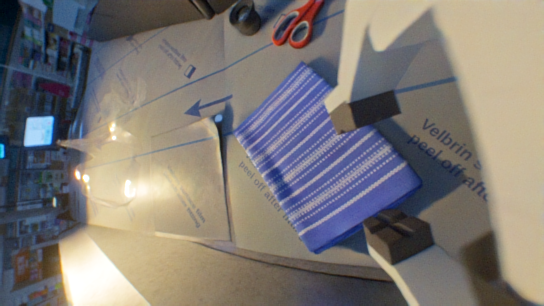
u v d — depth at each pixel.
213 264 0.211
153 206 0.339
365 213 0.156
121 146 0.403
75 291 0.174
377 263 0.162
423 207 0.144
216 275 0.184
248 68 0.267
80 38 2.781
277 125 0.222
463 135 0.129
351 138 0.174
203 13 0.306
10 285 3.871
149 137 0.359
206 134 0.298
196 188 0.298
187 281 0.172
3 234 3.776
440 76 0.139
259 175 0.245
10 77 4.337
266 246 0.235
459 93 0.131
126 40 0.451
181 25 0.359
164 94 0.353
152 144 0.353
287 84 0.216
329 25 0.199
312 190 0.194
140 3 0.303
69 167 0.798
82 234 0.364
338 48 0.193
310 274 0.172
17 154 4.086
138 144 0.374
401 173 0.144
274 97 0.225
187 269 0.198
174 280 0.174
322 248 0.173
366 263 0.167
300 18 0.213
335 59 0.195
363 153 0.168
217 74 0.303
